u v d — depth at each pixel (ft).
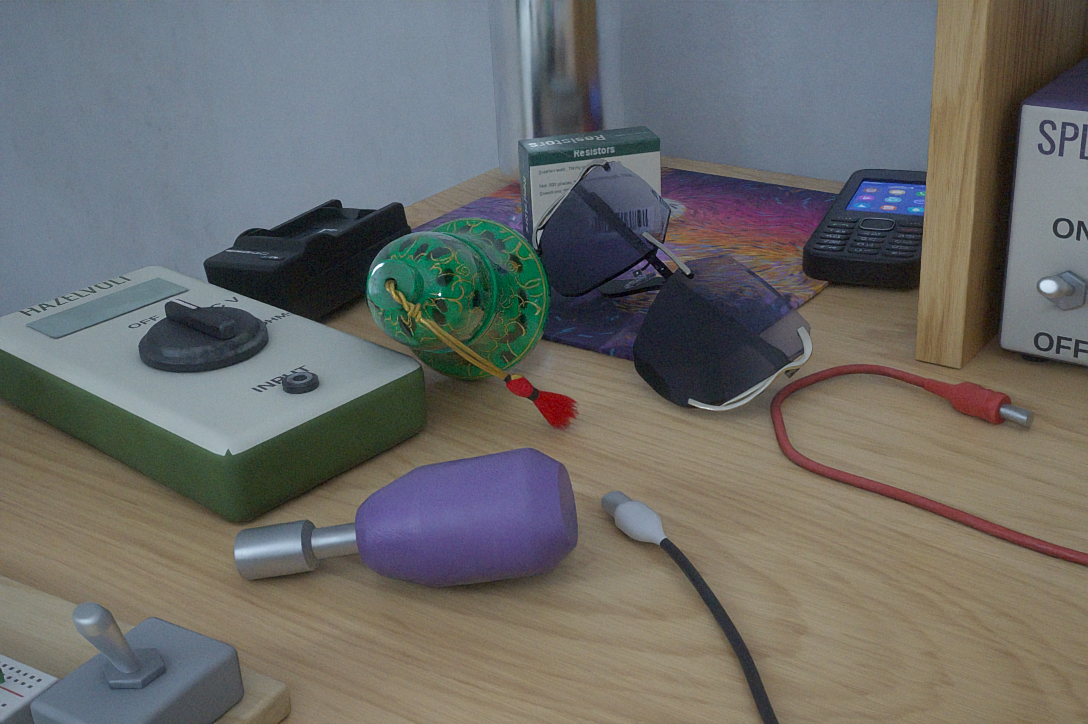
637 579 1.322
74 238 3.945
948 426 1.564
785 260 2.030
